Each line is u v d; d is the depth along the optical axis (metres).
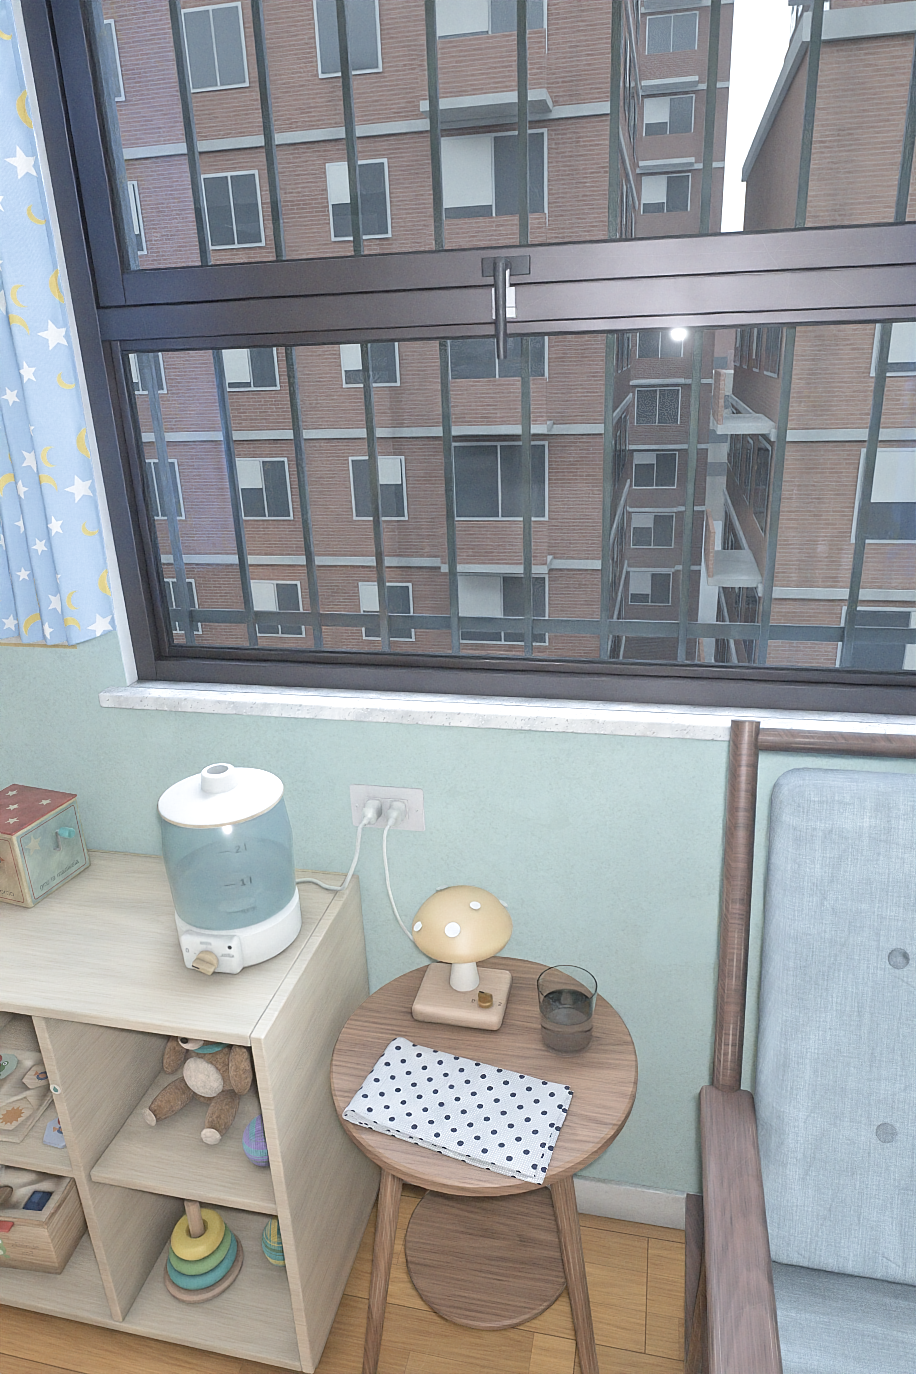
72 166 1.138
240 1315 1.342
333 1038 1.299
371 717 1.256
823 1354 0.913
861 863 0.921
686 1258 1.370
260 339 1.185
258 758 1.365
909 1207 0.933
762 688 1.187
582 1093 1.086
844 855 0.924
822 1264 0.959
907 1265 0.937
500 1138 1.021
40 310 1.030
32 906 1.326
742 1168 0.908
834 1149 0.946
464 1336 1.358
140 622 1.358
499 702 1.250
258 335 1.184
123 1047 1.310
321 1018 1.247
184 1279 1.361
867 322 1.031
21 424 1.069
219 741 1.369
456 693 1.286
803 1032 0.945
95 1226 1.264
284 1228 1.172
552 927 1.359
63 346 1.060
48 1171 1.258
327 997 1.267
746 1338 0.751
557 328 1.101
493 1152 1.001
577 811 1.279
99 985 1.155
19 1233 1.388
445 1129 1.034
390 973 1.460
